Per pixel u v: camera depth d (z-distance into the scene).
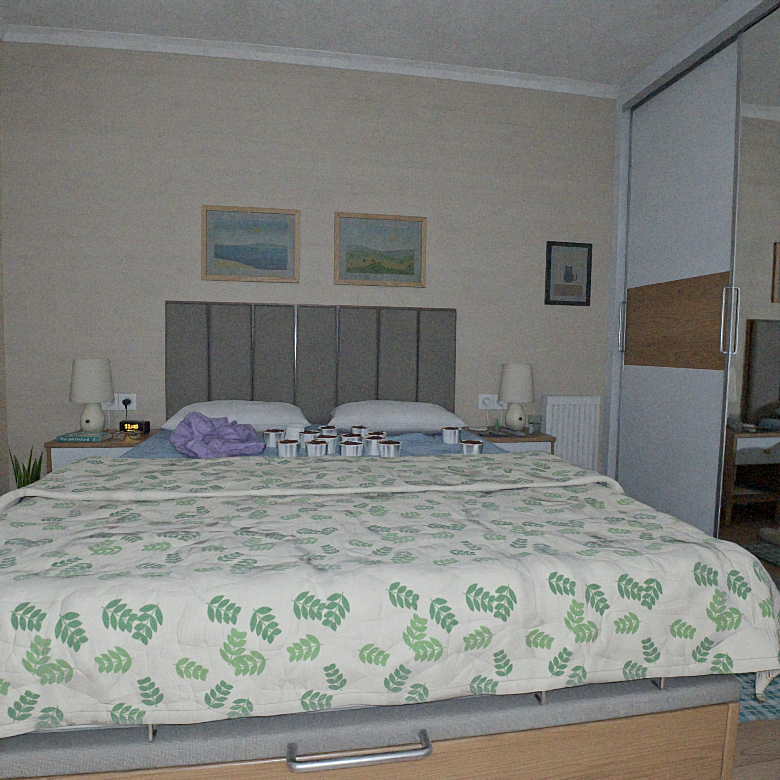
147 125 2.523
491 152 2.813
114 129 2.499
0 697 0.700
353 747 0.829
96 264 2.531
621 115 2.849
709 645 0.879
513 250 2.872
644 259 2.748
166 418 2.577
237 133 2.594
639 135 2.779
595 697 0.909
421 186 2.764
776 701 1.366
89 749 0.767
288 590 0.794
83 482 1.294
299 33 2.436
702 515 2.334
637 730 0.920
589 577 0.871
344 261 2.715
